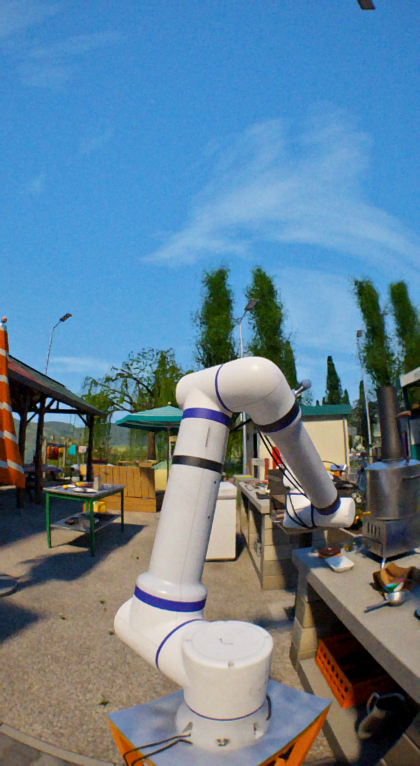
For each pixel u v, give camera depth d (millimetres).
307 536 1553
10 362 4187
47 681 593
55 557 2302
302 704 278
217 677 255
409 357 16205
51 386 5059
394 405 983
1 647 718
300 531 1380
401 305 17588
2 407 1743
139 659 949
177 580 464
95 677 728
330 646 794
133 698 620
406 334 16650
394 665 258
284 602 1604
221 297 18346
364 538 934
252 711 228
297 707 271
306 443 646
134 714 264
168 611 416
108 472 5339
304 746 185
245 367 584
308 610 912
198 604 446
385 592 566
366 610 504
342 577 760
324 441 9461
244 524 3670
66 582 1792
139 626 406
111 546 2959
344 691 460
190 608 431
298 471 678
